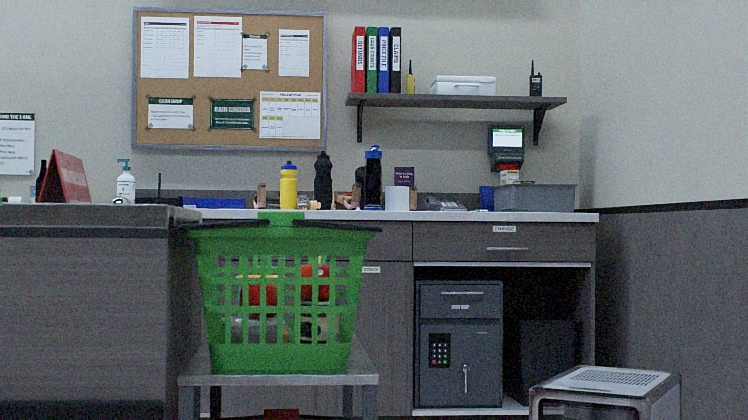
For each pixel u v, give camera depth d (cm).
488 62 445.7
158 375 157.0
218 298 194.1
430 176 442.3
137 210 157.2
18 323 155.2
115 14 431.0
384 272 373.2
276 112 432.6
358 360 175.8
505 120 445.9
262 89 432.4
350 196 400.1
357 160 439.5
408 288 373.9
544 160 447.2
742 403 283.9
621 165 391.3
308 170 437.4
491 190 432.1
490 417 383.7
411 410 374.9
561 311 423.1
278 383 157.7
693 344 318.9
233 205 395.0
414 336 384.0
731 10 294.4
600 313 415.0
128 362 156.6
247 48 432.0
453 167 443.3
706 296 309.3
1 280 155.1
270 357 163.2
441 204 421.5
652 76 358.6
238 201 427.1
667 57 344.4
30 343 155.3
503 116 445.8
